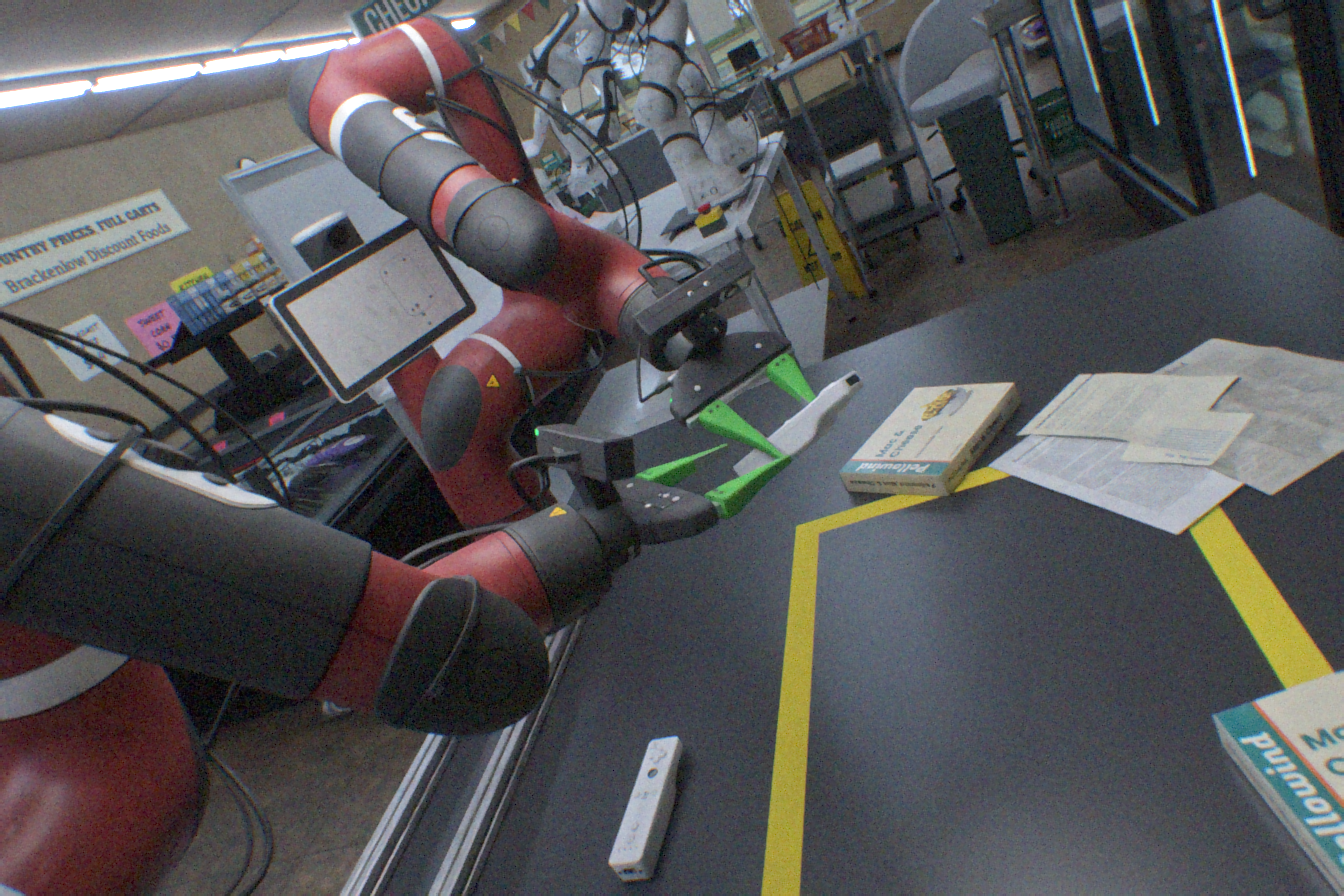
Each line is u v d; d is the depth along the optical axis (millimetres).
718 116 3125
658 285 790
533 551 622
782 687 939
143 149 8413
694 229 2622
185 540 396
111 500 384
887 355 1549
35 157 7380
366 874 958
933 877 670
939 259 4134
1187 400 1009
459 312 1262
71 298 7236
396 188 867
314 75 973
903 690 850
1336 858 521
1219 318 1138
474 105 1085
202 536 401
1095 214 3683
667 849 823
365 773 2687
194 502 407
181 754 634
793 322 3621
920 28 4720
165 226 8322
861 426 1366
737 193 2627
